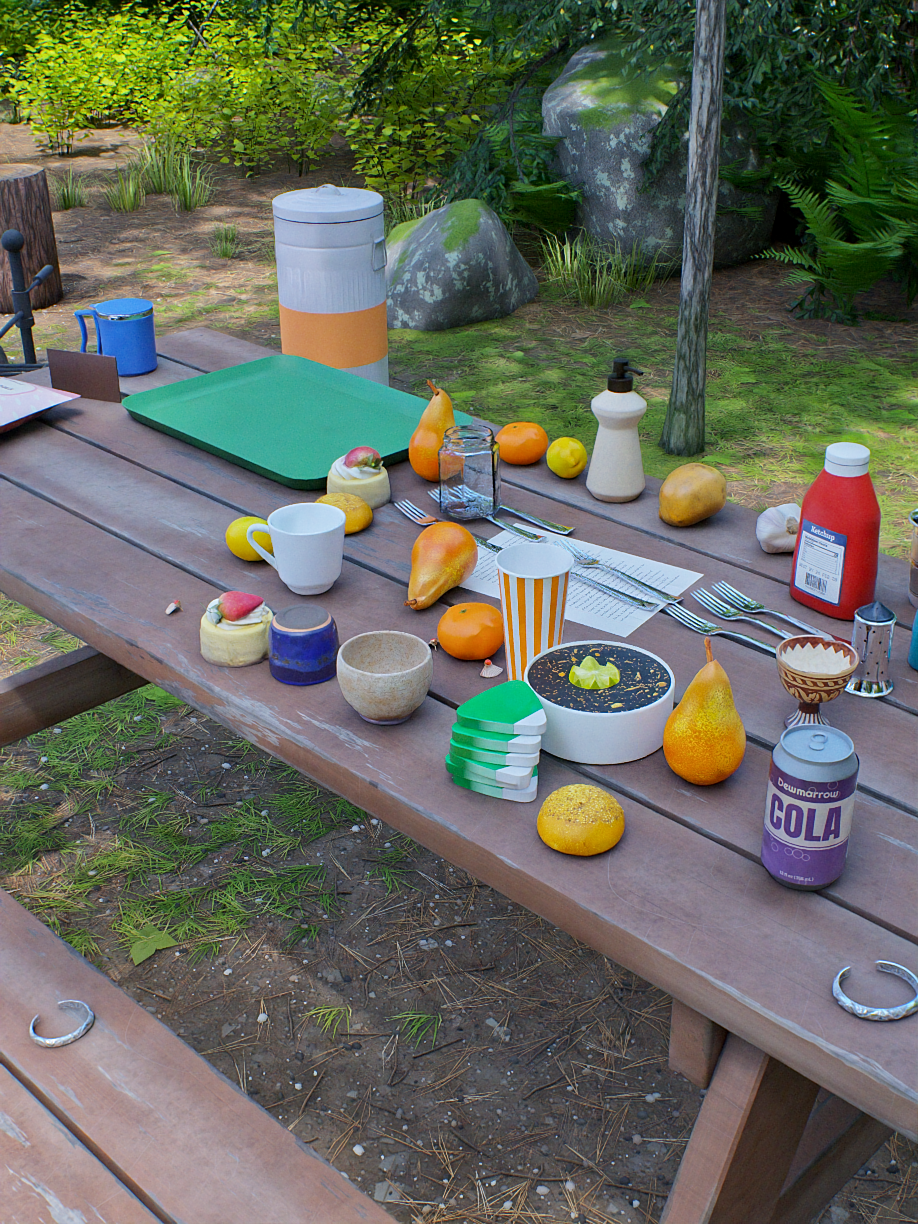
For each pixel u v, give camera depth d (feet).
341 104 27.044
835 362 15.441
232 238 20.375
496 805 4.203
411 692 4.482
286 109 28.776
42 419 7.024
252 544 5.324
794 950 3.649
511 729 4.181
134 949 7.378
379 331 13.673
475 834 4.082
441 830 4.142
